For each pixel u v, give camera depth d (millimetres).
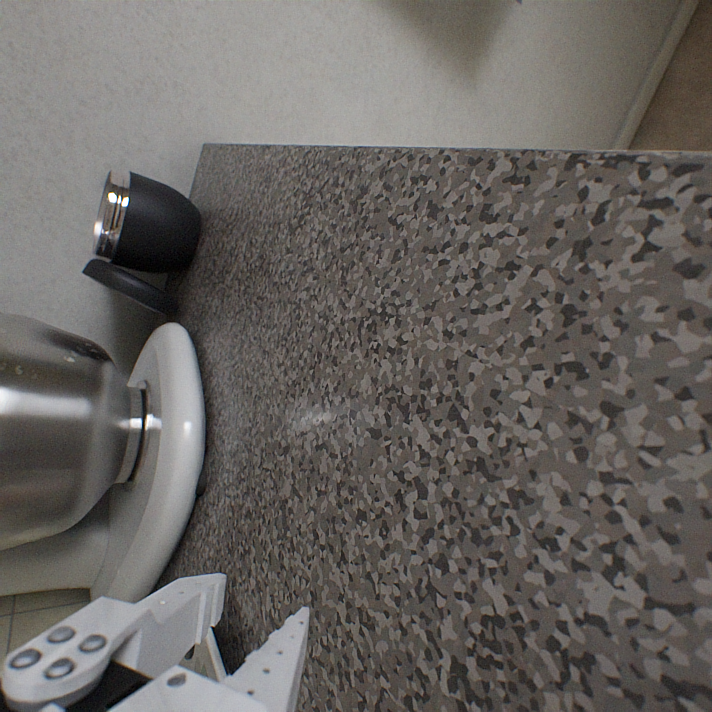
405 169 212
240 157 421
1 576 413
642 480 112
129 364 615
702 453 103
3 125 454
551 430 133
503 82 764
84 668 100
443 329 175
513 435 143
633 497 113
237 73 546
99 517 465
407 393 186
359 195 241
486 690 136
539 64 790
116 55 479
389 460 188
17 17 429
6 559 407
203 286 449
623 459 116
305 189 296
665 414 111
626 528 113
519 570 134
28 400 302
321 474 227
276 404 279
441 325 177
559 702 119
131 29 477
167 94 517
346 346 227
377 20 611
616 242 127
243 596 272
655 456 111
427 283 187
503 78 761
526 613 130
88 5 452
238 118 567
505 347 151
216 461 344
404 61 654
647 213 122
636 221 124
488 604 140
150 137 525
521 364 145
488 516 146
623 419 118
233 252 393
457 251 176
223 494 322
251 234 364
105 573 437
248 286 350
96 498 360
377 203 226
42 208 497
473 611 144
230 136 570
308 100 604
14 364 306
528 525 134
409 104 686
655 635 105
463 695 142
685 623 101
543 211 148
